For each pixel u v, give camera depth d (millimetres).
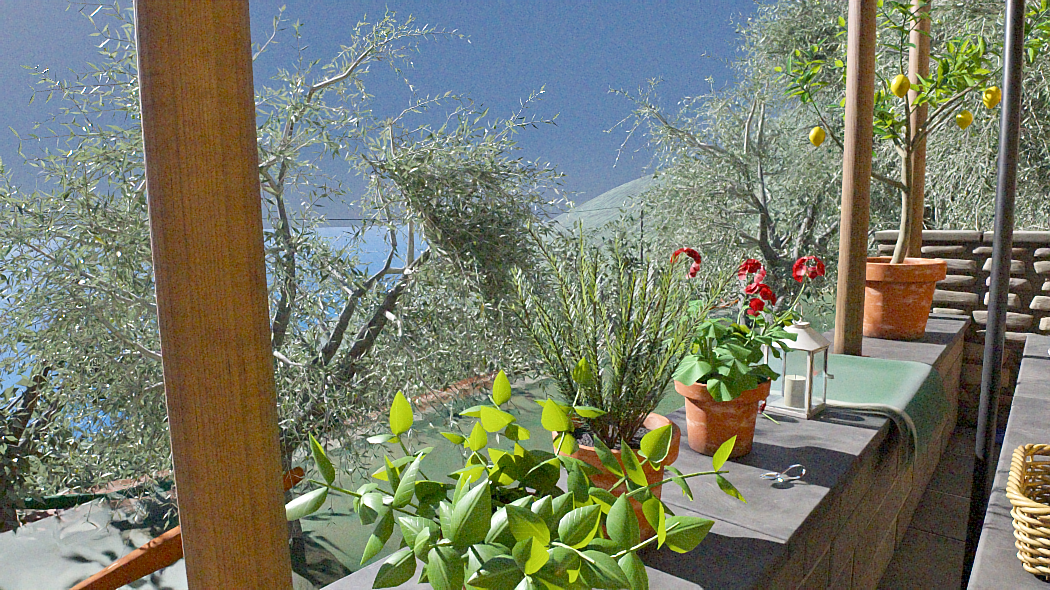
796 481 1131
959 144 4781
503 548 588
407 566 479
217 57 455
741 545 916
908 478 1924
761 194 9684
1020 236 2678
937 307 2942
